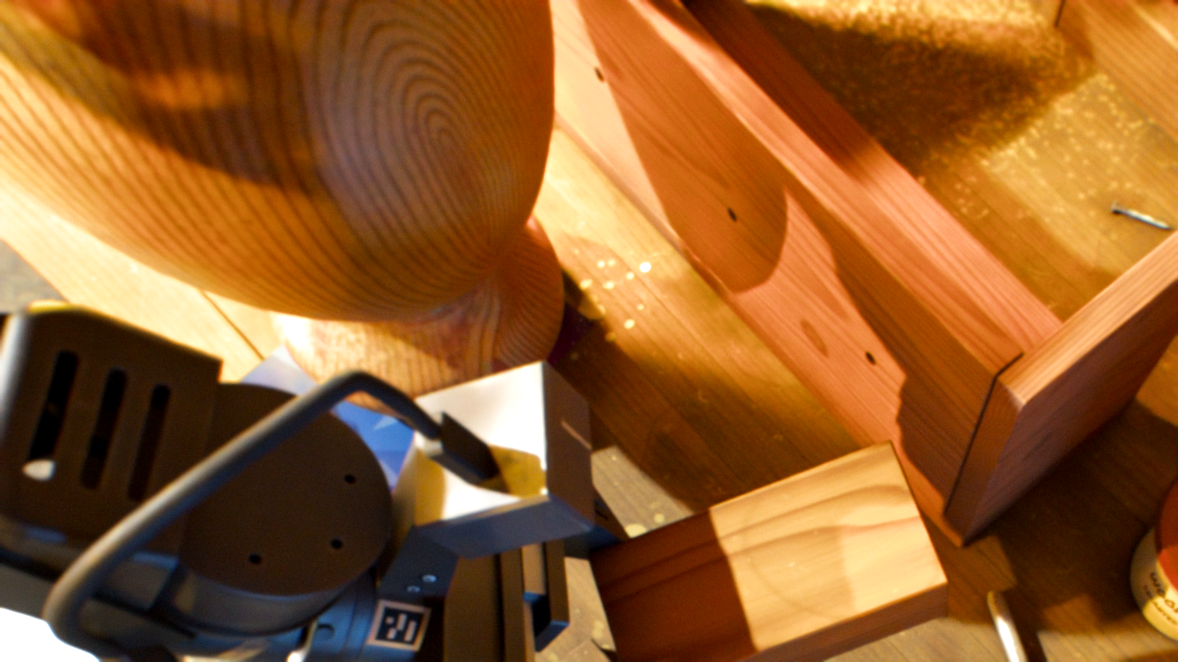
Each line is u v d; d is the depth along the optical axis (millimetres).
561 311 553
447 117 354
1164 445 575
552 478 247
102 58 318
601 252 598
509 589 331
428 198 368
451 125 357
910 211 593
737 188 480
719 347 583
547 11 396
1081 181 624
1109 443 574
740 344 584
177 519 227
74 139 334
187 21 314
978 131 632
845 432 571
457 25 348
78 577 213
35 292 1561
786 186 440
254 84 324
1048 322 574
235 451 208
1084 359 410
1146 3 603
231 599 244
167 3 311
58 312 223
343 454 260
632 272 596
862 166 600
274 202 346
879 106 635
